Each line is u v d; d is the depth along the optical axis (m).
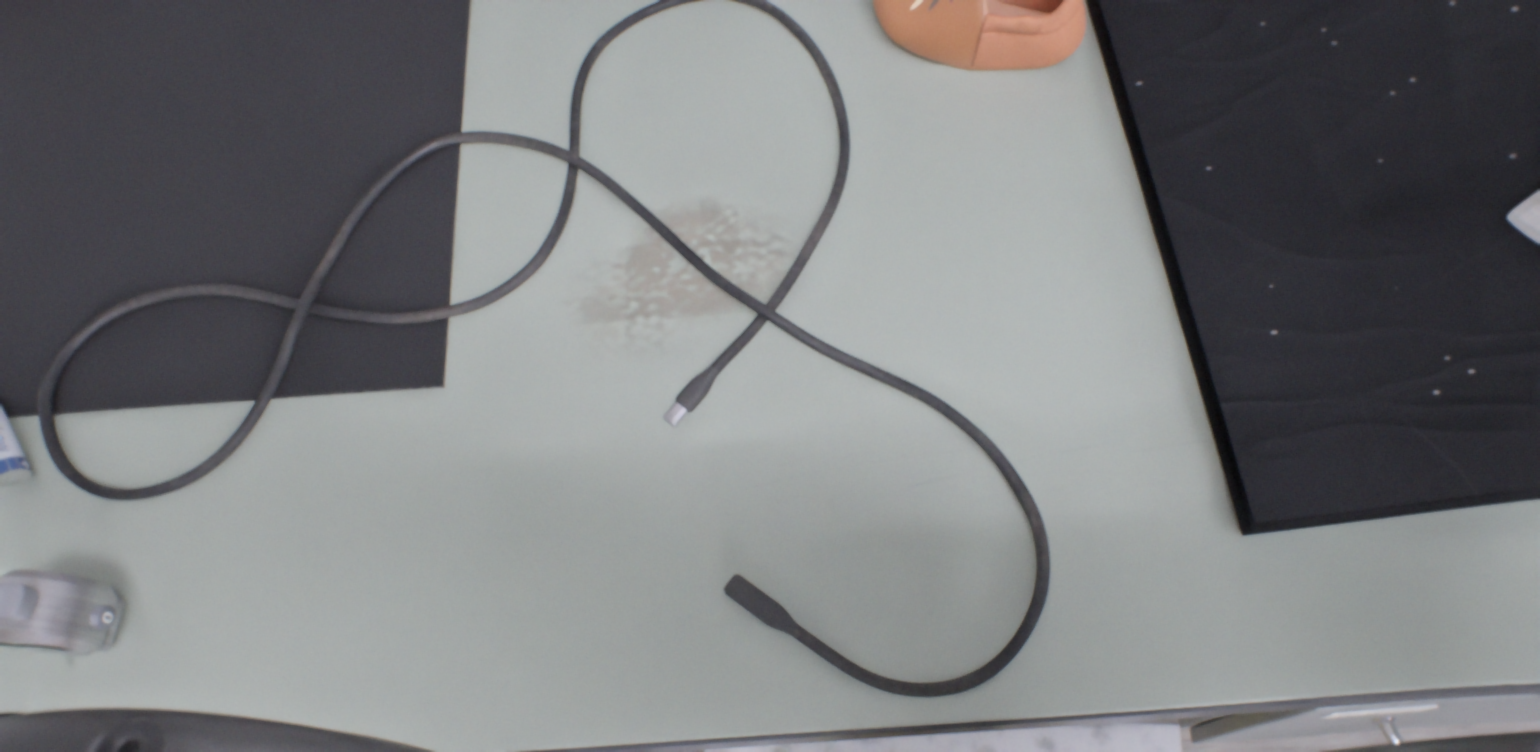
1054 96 0.585
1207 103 0.547
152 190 0.578
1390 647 0.465
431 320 0.536
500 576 0.492
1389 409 0.477
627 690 0.470
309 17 0.622
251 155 0.585
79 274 0.559
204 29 0.621
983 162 0.570
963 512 0.496
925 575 0.485
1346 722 1.015
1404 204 0.518
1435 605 0.471
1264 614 0.473
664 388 0.526
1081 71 0.591
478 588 0.490
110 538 0.506
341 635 0.484
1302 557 0.482
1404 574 0.477
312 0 0.627
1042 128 0.577
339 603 0.490
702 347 0.534
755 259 0.552
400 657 0.479
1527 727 1.228
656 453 0.513
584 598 0.486
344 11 0.622
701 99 0.593
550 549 0.496
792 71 0.598
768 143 0.580
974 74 0.593
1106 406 0.514
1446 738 0.079
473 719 0.467
